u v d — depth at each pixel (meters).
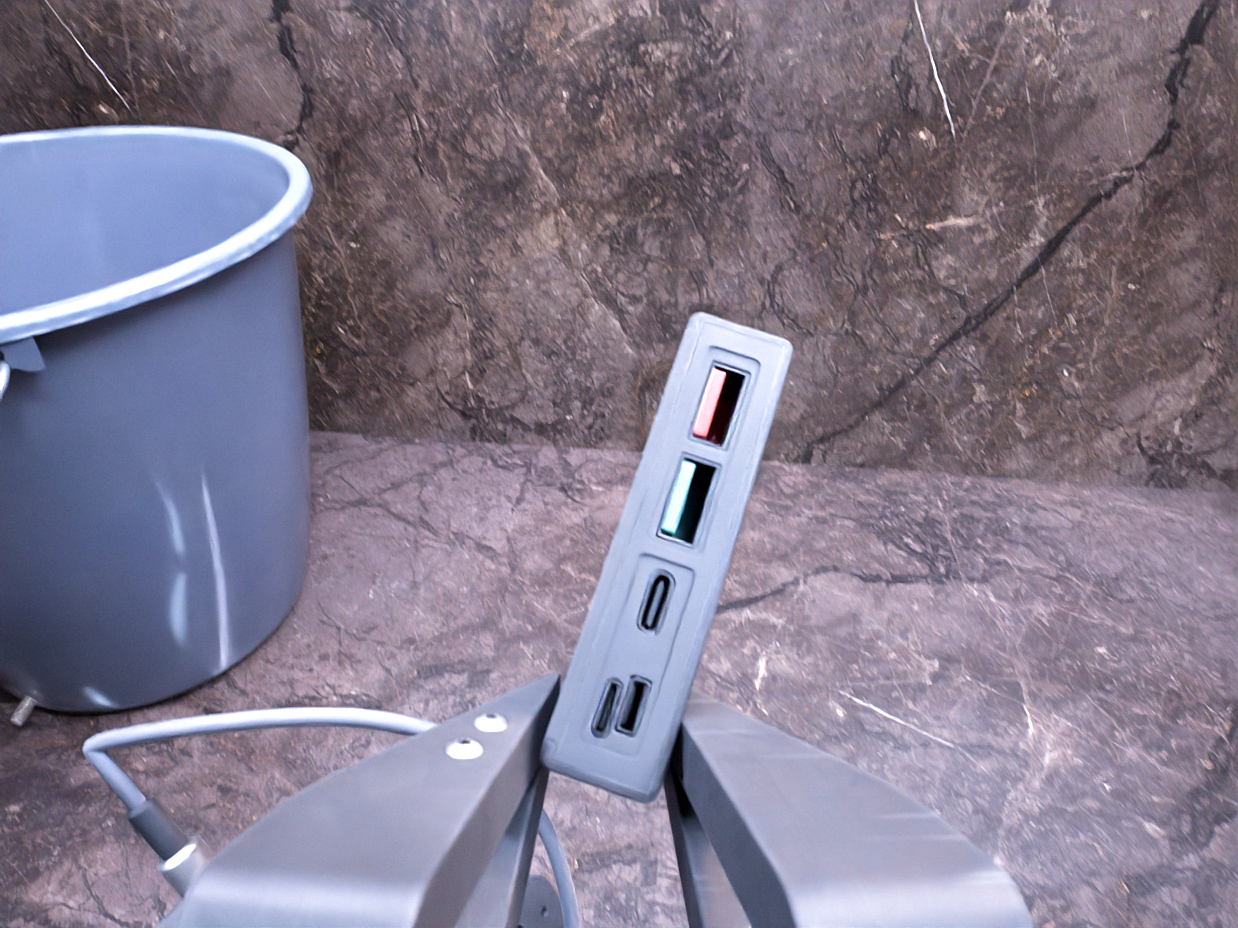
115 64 0.553
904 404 0.652
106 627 0.417
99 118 0.576
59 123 0.581
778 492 0.663
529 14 0.512
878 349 0.626
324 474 0.676
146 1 0.527
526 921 0.274
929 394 0.644
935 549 0.610
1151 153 0.522
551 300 0.628
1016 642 0.537
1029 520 0.638
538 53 0.525
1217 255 0.556
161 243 0.546
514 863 0.109
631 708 0.119
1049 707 0.495
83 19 0.537
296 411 0.469
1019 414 0.646
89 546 0.380
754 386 0.126
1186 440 0.645
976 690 0.506
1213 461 0.654
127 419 0.356
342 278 0.634
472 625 0.545
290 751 0.466
